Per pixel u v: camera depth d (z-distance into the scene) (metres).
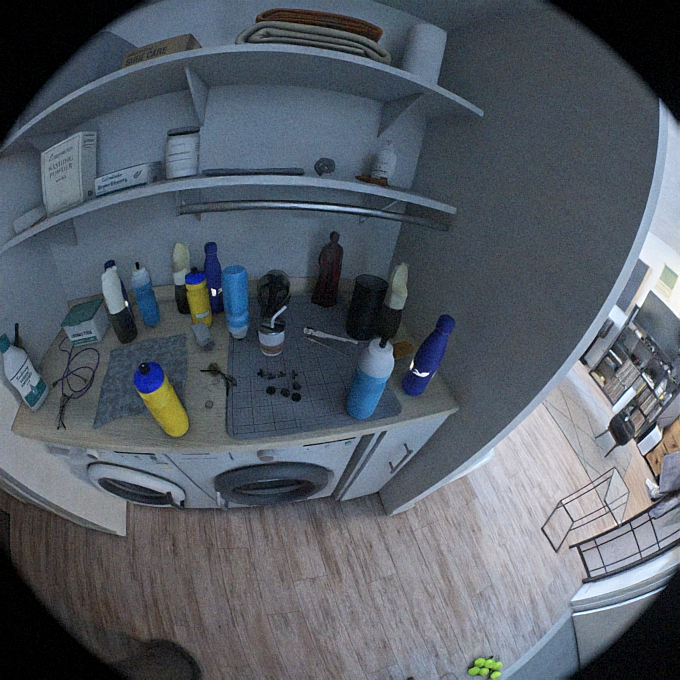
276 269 0.917
